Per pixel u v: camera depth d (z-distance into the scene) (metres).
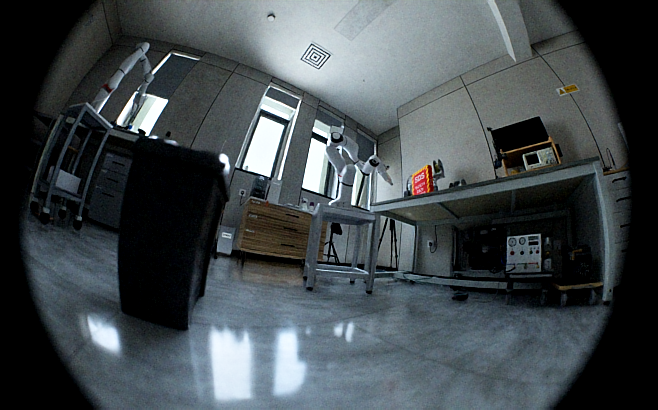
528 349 0.157
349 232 2.885
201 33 1.449
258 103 2.275
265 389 0.187
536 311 0.331
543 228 0.773
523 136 0.918
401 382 0.222
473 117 1.570
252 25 1.504
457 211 1.383
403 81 2.216
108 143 0.990
